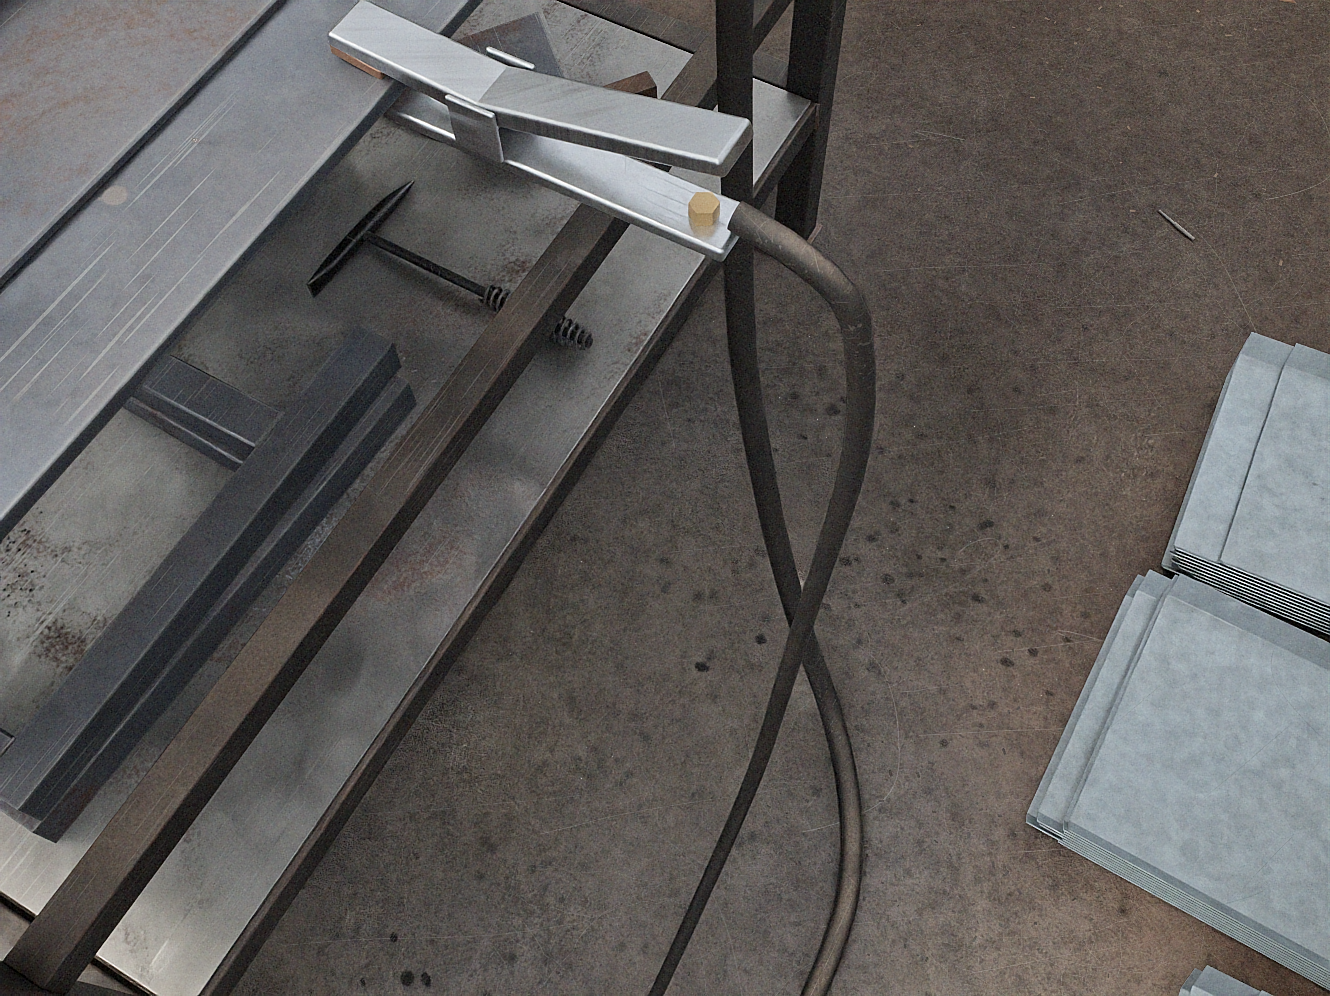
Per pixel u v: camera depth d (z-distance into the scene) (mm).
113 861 711
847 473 554
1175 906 1124
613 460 1349
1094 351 1402
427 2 508
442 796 1182
